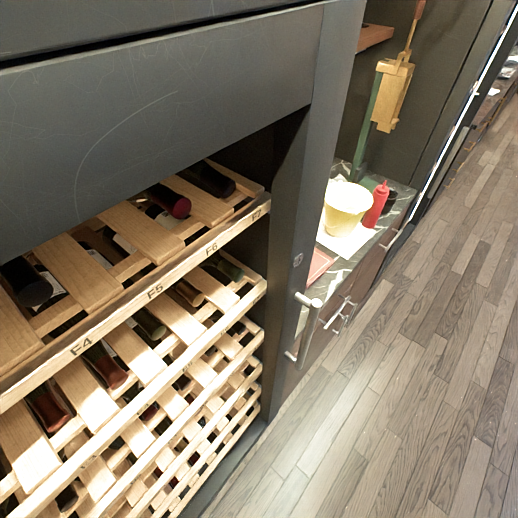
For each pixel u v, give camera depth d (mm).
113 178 192
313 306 615
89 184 182
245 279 693
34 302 321
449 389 1679
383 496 1359
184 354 561
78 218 187
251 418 1365
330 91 344
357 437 1516
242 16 219
